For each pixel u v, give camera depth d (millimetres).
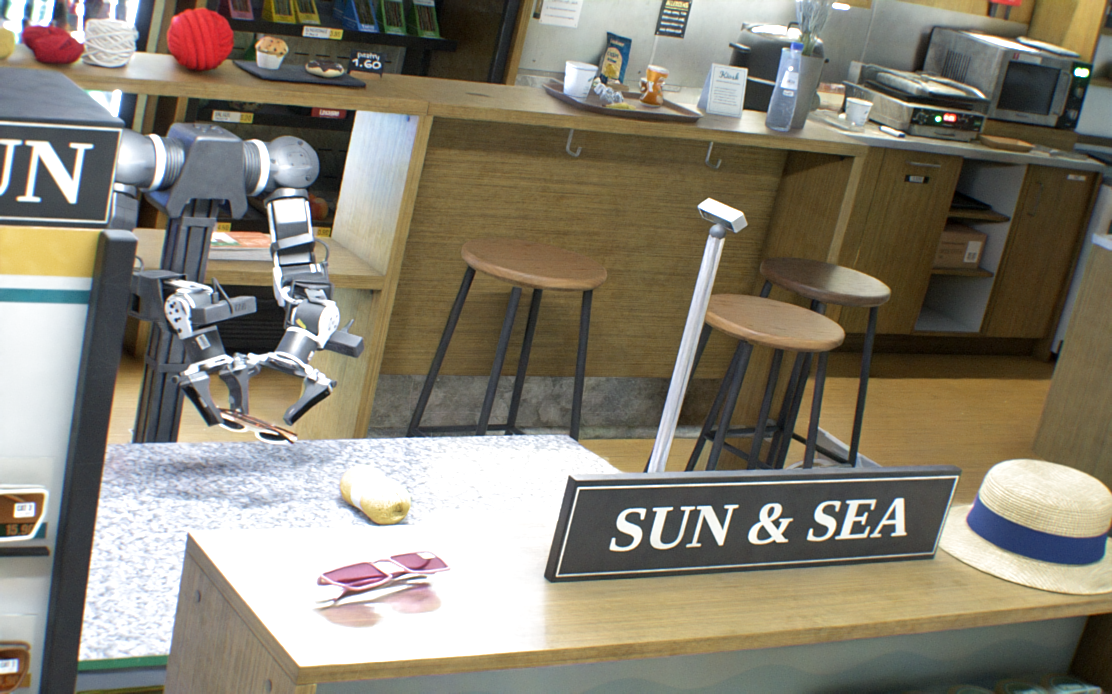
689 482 1898
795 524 1994
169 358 3259
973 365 7407
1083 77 7394
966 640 2208
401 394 4882
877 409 6553
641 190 5004
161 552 2728
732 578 1962
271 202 3249
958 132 7099
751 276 5301
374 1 6168
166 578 2647
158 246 4277
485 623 1742
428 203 4704
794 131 4929
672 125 4634
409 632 1692
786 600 1932
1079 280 7572
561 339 5065
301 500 3028
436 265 4786
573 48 6737
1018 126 7344
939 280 7687
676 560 1931
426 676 1824
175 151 3106
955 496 5800
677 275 5172
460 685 1850
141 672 2430
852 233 6930
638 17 6818
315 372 2942
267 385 5562
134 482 2957
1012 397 7058
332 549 1836
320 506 3020
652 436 5001
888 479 2038
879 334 7263
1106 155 8196
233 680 1708
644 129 4598
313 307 3002
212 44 4040
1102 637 2293
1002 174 7387
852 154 4949
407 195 4350
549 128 4791
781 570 2009
